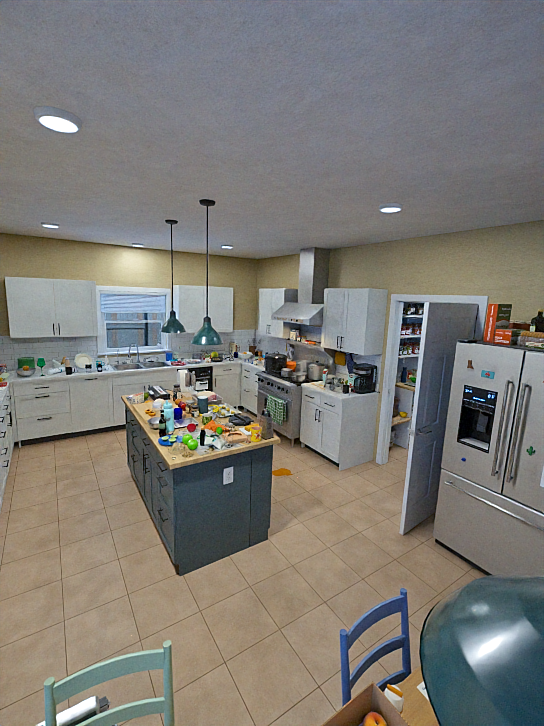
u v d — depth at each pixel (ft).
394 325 13.250
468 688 1.242
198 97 4.018
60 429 15.208
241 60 3.360
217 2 2.703
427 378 9.368
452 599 1.601
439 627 1.510
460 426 8.731
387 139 4.897
